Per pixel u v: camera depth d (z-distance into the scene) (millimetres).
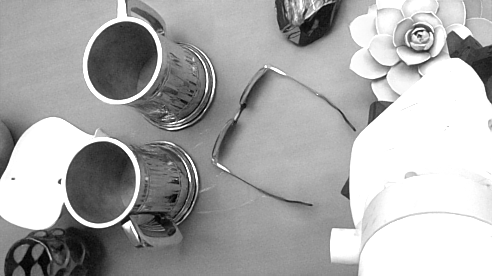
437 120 277
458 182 236
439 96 293
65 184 504
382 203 246
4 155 637
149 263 598
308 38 558
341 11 563
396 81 440
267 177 566
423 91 315
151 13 568
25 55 688
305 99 563
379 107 414
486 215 221
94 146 512
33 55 684
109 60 548
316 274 538
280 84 574
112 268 612
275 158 566
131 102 492
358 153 345
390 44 446
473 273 191
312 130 557
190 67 552
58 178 611
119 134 630
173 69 515
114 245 614
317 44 566
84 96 652
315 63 565
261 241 560
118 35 533
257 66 585
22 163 631
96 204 545
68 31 671
